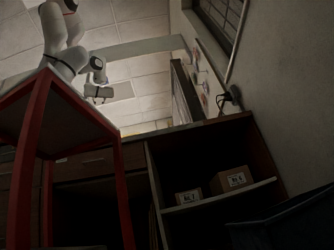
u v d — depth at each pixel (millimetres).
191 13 1767
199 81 1737
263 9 616
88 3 2043
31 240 579
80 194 955
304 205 261
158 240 699
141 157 830
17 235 169
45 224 529
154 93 4009
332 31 359
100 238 1110
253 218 436
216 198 732
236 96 1020
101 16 2264
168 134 891
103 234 1182
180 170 1460
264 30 656
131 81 3527
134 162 818
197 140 1034
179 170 1461
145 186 1049
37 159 790
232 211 1259
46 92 324
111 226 1228
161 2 2299
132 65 3202
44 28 608
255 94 864
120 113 4334
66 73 626
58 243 657
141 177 864
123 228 467
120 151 606
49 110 463
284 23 533
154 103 4309
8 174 742
